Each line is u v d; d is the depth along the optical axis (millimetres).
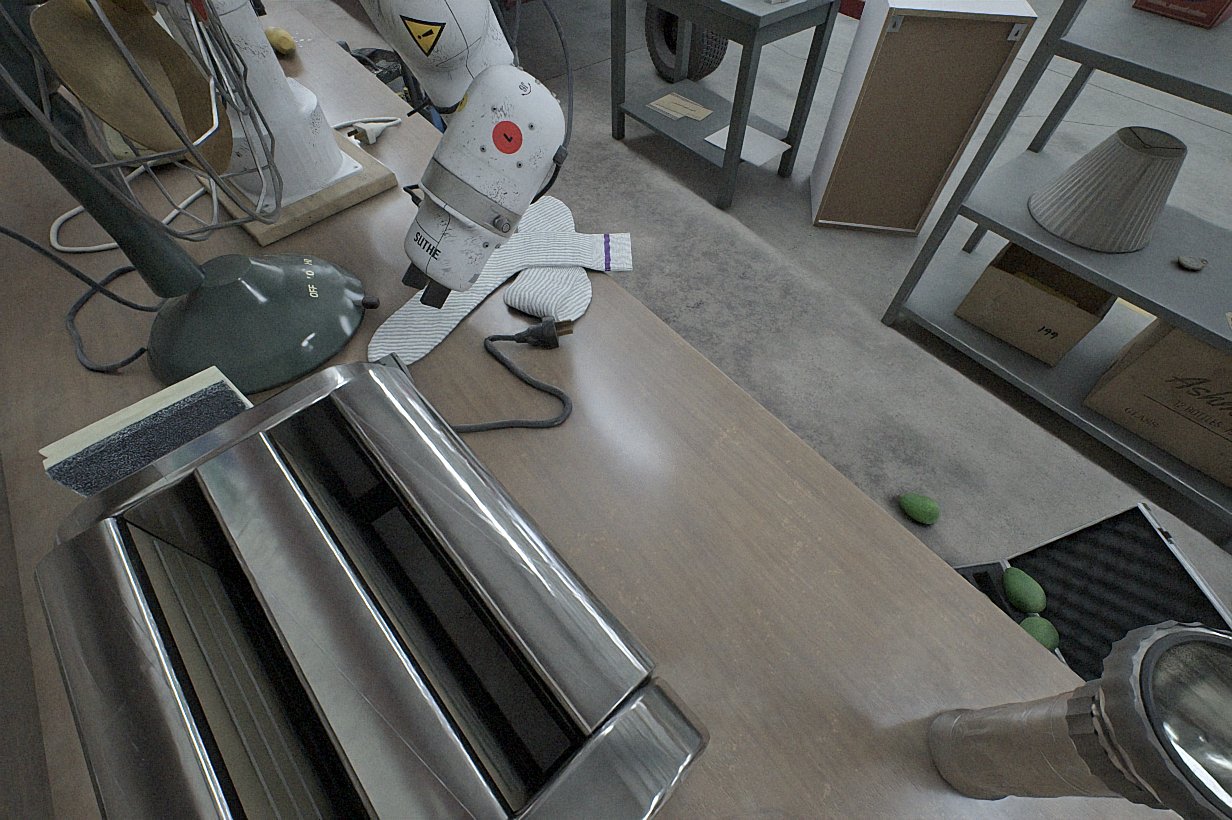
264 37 546
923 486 1432
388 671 181
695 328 1768
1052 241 1309
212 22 444
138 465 364
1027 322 1523
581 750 169
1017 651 357
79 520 214
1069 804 310
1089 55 1066
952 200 1410
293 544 207
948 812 307
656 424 463
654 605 374
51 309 543
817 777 317
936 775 317
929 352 1710
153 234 421
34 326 529
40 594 202
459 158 372
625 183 2258
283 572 201
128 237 410
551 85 2778
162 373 475
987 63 1584
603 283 568
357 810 231
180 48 380
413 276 439
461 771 165
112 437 346
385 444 234
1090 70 1368
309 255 552
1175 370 1266
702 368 500
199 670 195
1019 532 1357
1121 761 201
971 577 1232
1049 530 1360
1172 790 174
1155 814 307
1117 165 1207
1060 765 233
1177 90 998
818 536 404
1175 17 1144
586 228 2079
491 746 200
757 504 419
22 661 345
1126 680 189
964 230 2078
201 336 466
